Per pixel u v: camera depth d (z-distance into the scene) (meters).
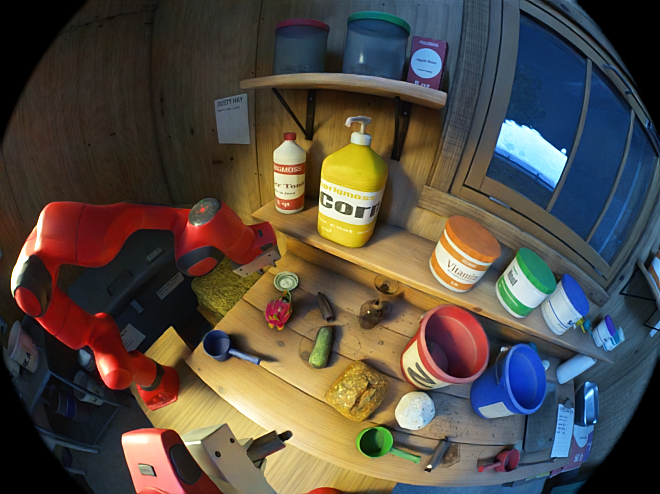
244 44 0.405
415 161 0.460
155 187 1.116
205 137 0.741
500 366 0.380
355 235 0.467
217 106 0.607
